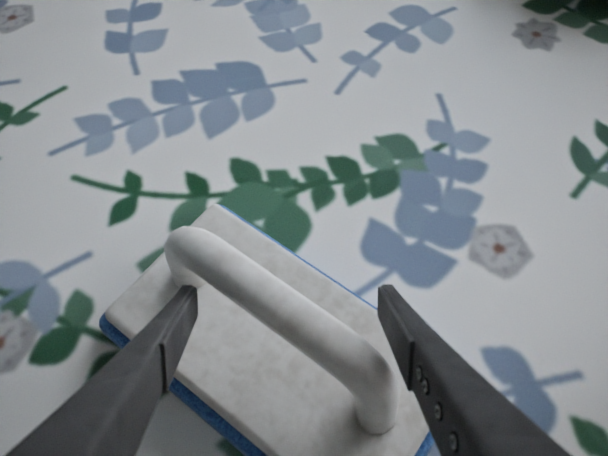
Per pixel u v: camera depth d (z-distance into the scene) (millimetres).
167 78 264
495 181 227
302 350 137
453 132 242
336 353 131
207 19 288
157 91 259
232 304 180
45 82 263
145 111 252
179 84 261
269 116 249
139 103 255
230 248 149
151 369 107
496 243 211
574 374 183
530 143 238
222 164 234
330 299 180
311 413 161
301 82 261
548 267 205
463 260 207
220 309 179
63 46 278
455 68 265
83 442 77
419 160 234
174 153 238
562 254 208
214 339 173
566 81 259
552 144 238
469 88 257
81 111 253
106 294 201
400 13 289
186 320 139
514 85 258
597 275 203
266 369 168
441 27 282
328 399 163
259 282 141
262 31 282
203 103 254
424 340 115
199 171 232
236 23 286
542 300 198
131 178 231
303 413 161
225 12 291
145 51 275
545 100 252
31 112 253
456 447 86
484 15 287
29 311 198
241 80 262
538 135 241
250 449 162
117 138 243
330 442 156
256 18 288
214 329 175
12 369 186
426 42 276
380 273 204
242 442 163
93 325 195
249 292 141
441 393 96
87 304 199
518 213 218
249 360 170
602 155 234
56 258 210
